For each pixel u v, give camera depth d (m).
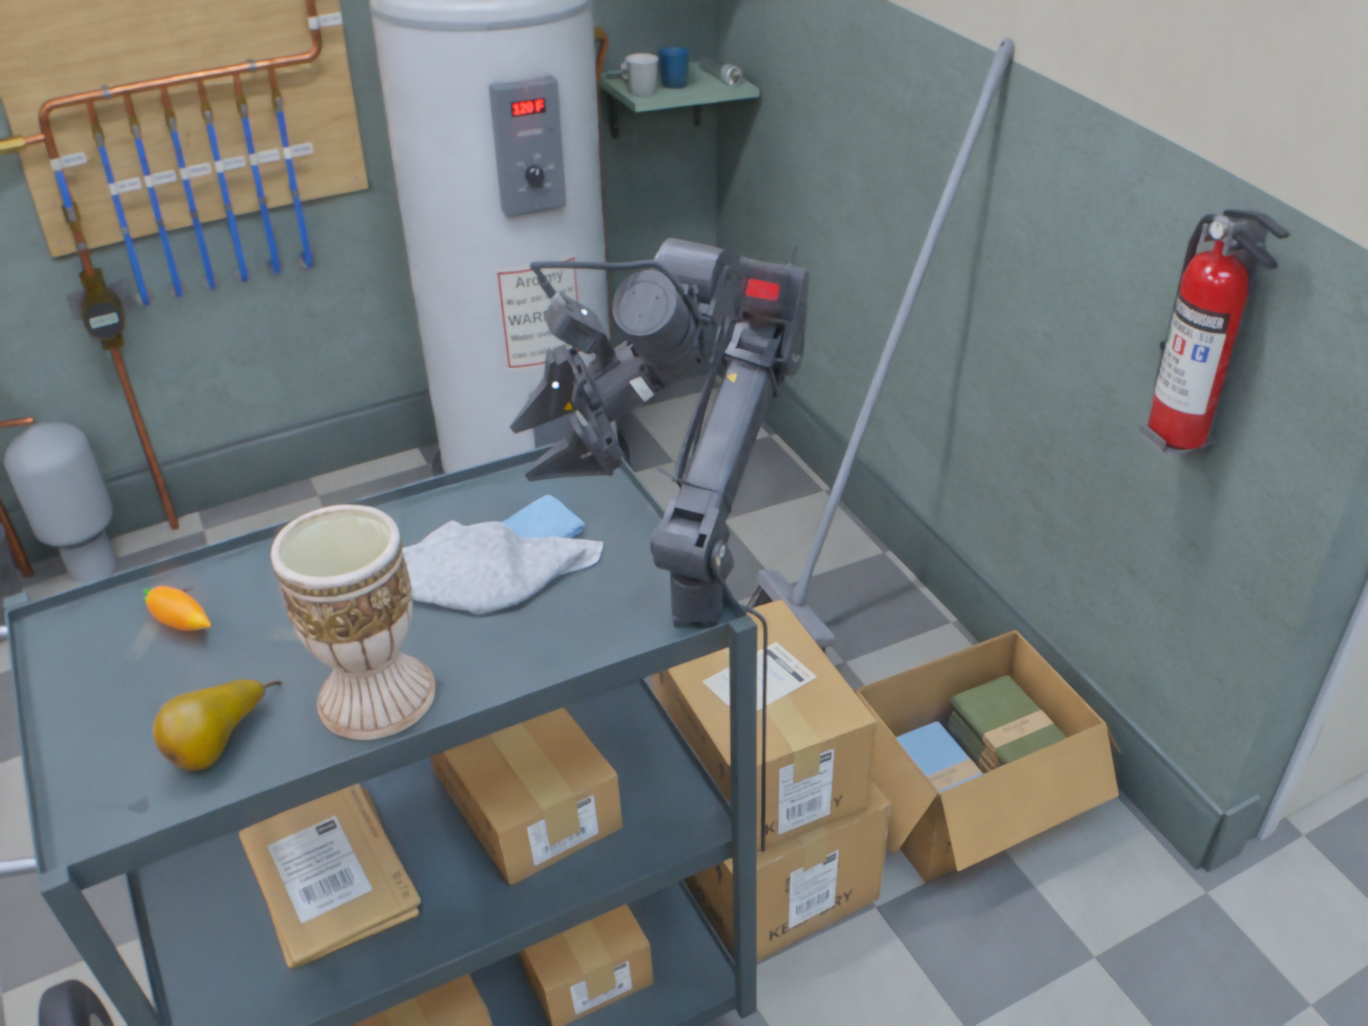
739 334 1.340
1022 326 2.306
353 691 1.197
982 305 2.389
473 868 1.576
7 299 2.306
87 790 1.125
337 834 1.557
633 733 1.775
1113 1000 2.174
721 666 1.976
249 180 2.456
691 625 1.380
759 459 3.247
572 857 1.607
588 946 1.827
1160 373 1.894
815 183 2.752
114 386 2.567
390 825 1.608
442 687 1.276
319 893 1.490
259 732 1.203
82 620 1.290
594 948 1.826
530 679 1.298
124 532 2.781
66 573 2.667
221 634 1.297
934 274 2.488
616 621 1.377
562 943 1.826
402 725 1.222
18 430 2.487
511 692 1.281
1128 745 2.460
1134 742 2.443
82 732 1.176
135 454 2.696
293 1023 1.387
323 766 1.182
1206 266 1.738
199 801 1.133
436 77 2.173
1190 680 2.254
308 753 1.191
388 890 1.506
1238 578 2.054
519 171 2.316
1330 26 1.511
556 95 2.257
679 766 1.740
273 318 2.702
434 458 3.031
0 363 2.375
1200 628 2.181
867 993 2.130
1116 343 2.103
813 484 3.190
